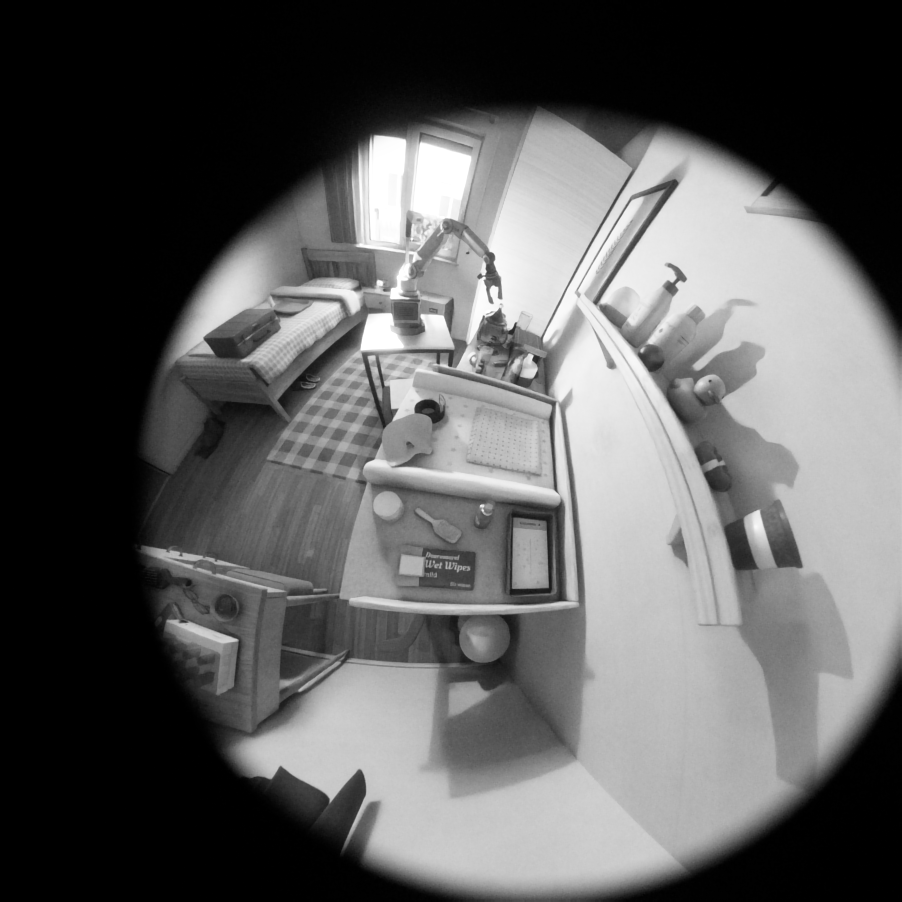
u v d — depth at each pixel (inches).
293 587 20.39
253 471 29.06
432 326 36.83
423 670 32.80
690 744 5.89
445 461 20.38
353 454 45.66
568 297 35.53
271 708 7.85
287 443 36.18
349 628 31.44
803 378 4.45
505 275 33.15
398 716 17.08
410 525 17.24
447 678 31.22
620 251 16.73
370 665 29.00
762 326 5.63
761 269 4.45
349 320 47.30
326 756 7.17
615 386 18.83
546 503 22.48
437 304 58.36
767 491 6.50
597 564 18.40
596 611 17.13
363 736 11.64
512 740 16.19
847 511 3.22
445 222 14.70
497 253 28.02
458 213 34.57
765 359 5.97
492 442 23.65
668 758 6.41
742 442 7.76
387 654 33.06
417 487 17.88
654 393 7.05
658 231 10.65
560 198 17.29
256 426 31.55
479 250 19.21
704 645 7.86
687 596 9.74
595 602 17.54
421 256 19.45
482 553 19.30
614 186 13.96
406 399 21.02
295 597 16.85
